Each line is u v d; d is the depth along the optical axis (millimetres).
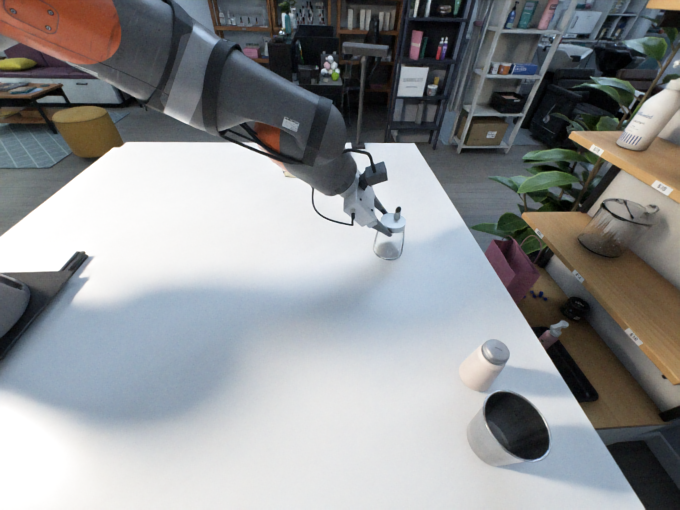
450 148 3437
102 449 421
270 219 846
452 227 843
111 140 2940
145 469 405
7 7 258
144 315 591
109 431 438
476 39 2751
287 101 415
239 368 515
